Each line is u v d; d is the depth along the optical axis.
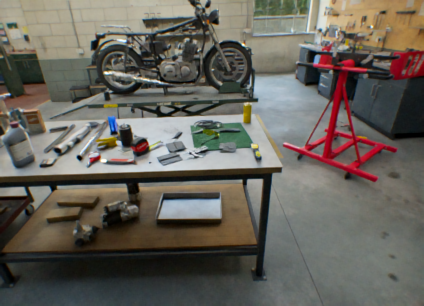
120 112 4.928
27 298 1.610
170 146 1.500
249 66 3.384
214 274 1.719
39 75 7.469
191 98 3.350
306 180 2.667
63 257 1.594
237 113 4.635
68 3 4.884
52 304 1.570
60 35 5.163
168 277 1.710
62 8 4.942
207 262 1.806
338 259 1.791
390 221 2.100
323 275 1.685
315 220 2.141
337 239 1.951
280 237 1.988
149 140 1.613
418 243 1.891
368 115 3.829
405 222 2.085
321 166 2.904
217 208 1.922
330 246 1.894
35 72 7.429
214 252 1.587
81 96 5.738
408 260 1.764
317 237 1.976
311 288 1.607
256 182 2.666
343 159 3.027
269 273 1.711
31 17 5.007
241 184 2.195
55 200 2.083
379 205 2.280
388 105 3.403
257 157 1.323
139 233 1.725
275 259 1.809
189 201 2.008
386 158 3.013
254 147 1.454
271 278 1.678
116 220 1.775
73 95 5.725
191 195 2.051
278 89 6.072
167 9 4.969
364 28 5.139
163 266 1.788
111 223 1.768
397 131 3.375
